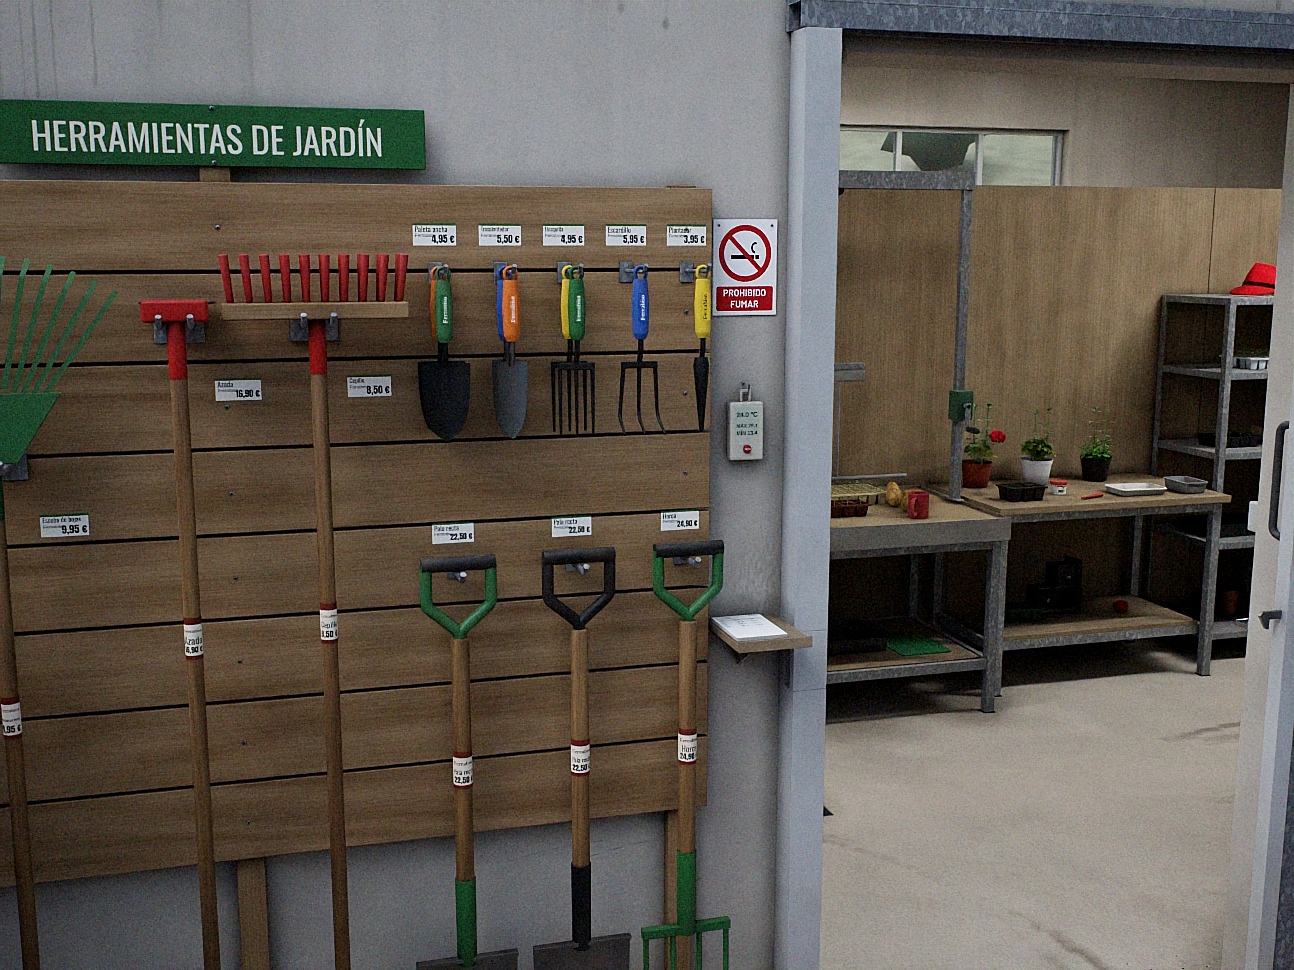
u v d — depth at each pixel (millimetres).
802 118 2529
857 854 4243
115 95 2266
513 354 2371
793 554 2672
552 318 2483
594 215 2473
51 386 2189
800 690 2713
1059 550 6406
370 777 2532
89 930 2482
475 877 2559
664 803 2705
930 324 6033
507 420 2398
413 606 2515
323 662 2369
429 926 2661
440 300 2314
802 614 2686
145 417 2320
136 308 2288
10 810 2267
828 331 2603
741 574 2718
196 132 2279
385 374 2417
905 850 4271
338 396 2402
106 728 2387
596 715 2635
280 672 2454
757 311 2633
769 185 2601
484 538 2516
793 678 2704
